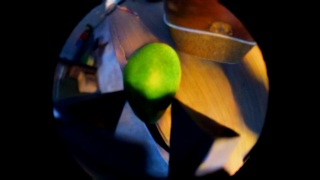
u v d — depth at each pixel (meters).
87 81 1.136
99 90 1.319
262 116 0.066
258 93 0.073
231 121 0.089
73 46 1.820
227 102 0.093
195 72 0.107
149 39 0.127
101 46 1.356
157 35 0.124
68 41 1.412
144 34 0.131
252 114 0.077
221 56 0.082
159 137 0.116
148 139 1.056
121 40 0.146
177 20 0.054
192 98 0.107
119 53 0.143
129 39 0.140
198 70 0.106
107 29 1.472
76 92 1.071
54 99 0.897
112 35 0.157
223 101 0.095
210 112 0.099
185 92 0.110
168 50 0.066
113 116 0.071
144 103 0.071
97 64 1.431
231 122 0.089
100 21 1.609
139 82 0.063
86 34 1.777
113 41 0.153
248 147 0.071
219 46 0.065
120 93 0.080
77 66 0.970
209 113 0.100
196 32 0.057
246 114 0.081
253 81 0.078
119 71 1.226
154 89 0.065
